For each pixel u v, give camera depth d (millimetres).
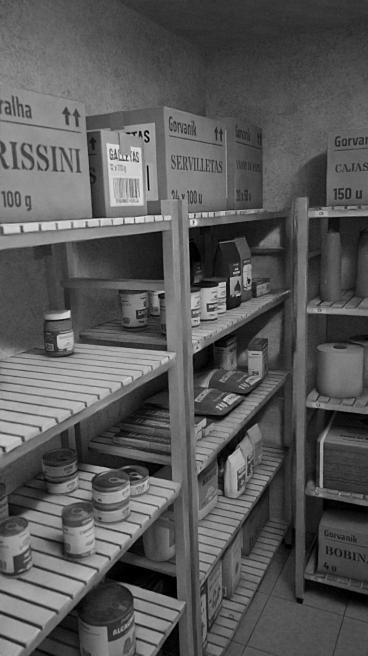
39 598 1192
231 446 2792
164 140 1604
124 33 2055
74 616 1709
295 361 2794
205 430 1980
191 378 1681
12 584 1240
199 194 1819
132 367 1446
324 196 2573
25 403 1216
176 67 2435
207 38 2483
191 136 1744
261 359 2538
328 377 2326
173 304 1561
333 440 2374
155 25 2253
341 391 2313
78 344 1717
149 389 2387
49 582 1242
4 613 1159
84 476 1727
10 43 1550
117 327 1942
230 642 2343
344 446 2328
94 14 1886
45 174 1182
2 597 1200
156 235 2362
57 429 1130
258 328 2846
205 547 2019
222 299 2055
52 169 1199
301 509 2450
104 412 2083
